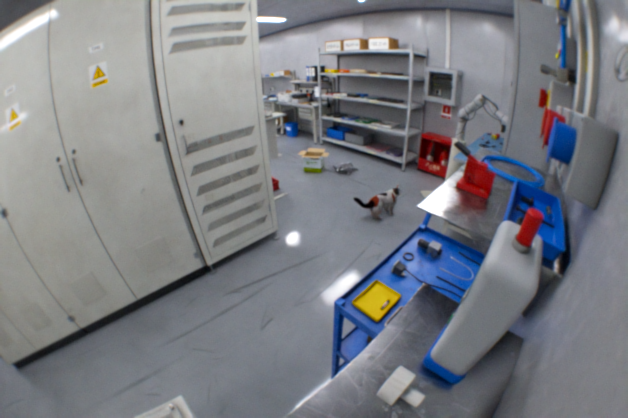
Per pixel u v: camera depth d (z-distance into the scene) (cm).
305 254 205.0
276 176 342.0
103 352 107.6
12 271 60.4
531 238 16.0
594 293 11.3
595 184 16.2
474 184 43.3
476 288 18.1
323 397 24.5
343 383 26.1
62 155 80.8
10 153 51.4
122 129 104.1
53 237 86.0
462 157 173.8
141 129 112.5
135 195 122.9
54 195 82.3
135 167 117.6
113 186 110.7
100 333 120.1
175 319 144.6
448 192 43.1
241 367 119.3
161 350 121.5
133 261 133.2
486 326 17.8
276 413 96.1
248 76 146.4
